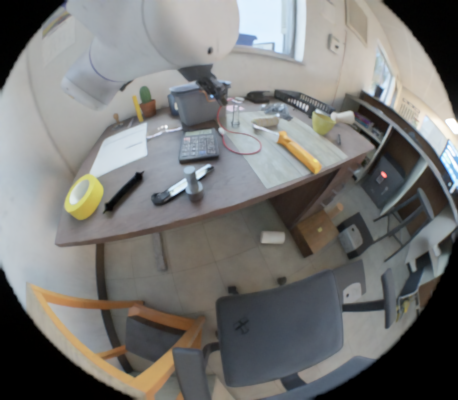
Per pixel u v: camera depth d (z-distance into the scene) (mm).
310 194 622
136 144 392
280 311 269
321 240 712
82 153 588
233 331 233
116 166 319
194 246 858
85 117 466
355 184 1197
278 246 841
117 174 300
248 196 254
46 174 340
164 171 303
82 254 494
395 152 788
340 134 471
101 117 526
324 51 574
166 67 79
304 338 169
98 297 409
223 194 258
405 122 502
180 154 324
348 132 505
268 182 276
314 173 285
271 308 281
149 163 325
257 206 1075
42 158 304
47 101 223
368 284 445
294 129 451
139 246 824
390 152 871
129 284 611
